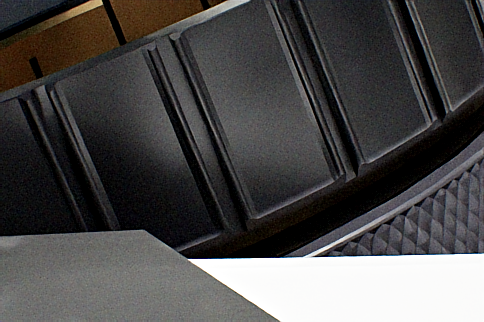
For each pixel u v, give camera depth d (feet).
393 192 0.331
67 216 0.307
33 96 0.301
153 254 0.201
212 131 0.303
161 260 0.191
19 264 0.192
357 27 0.315
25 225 0.310
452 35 0.336
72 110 0.300
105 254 0.204
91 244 0.225
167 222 0.307
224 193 0.309
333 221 0.324
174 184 0.305
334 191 0.317
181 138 0.303
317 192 0.313
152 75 0.299
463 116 0.344
